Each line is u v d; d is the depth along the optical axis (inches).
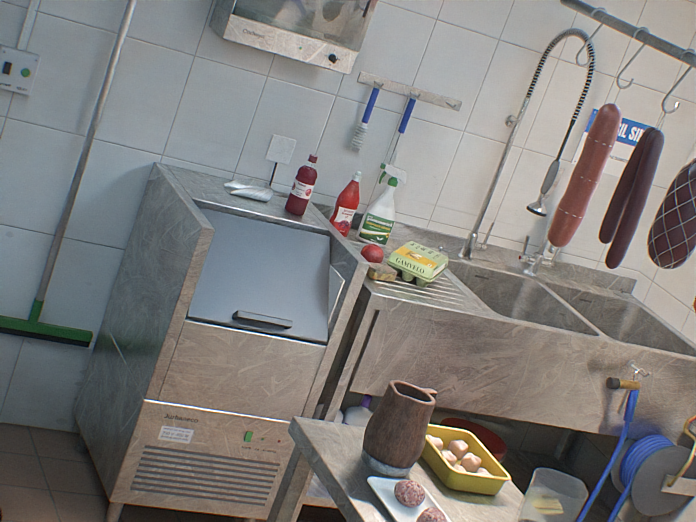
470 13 181.50
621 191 102.42
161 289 159.56
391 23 177.79
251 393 162.80
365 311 164.54
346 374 166.93
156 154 172.55
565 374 178.98
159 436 160.31
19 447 174.11
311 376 165.06
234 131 175.31
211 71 171.11
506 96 188.35
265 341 160.82
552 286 198.50
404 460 115.65
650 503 186.62
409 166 186.82
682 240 95.36
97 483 172.62
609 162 198.68
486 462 123.13
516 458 208.16
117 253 175.65
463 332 170.31
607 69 192.82
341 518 187.38
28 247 170.89
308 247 166.44
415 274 172.31
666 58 195.84
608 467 184.56
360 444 120.24
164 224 162.84
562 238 107.90
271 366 162.42
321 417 168.95
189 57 169.36
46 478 169.30
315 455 115.82
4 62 159.50
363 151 183.32
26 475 168.26
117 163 171.08
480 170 191.30
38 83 163.60
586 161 106.40
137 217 171.72
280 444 167.11
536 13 185.20
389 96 181.67
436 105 184.82
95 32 163.83
